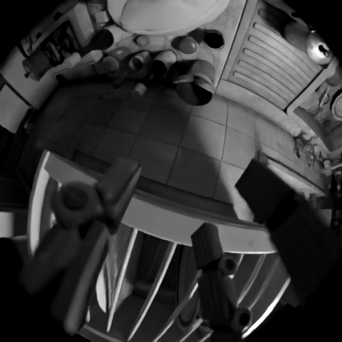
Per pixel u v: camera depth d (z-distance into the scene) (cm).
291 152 38.2
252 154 37.0
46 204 11.4
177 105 42.1
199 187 33.7
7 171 19.0
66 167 10.7
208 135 38.6
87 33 17.1
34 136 39.6
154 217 9.6
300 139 38.6
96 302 12.8
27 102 32.1
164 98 43.2
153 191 34.1
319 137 27.9
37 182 9.6
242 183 5.4
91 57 28.2
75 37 15.7
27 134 40.1
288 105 29.5
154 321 12.7
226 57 26.2
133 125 39.3
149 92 44.3
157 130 38.7
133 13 9.5
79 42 19.2
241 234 9.1
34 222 8.3
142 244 23.1
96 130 38.9
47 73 34.7
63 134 38.9
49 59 20.9
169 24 12.1
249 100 39.0
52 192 12.8
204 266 5.2
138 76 45.9
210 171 35.1
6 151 52.8
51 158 11.0
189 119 40.3
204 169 35.2
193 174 34.8
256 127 40.7
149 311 16.7
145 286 22.9
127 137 37.9
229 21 13.1
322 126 29.4
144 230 9.3
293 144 39.6
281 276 7.1
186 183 34.0
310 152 30.2
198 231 7.4
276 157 37.1
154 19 11.0
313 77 11.3
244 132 39.6
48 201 11.9
